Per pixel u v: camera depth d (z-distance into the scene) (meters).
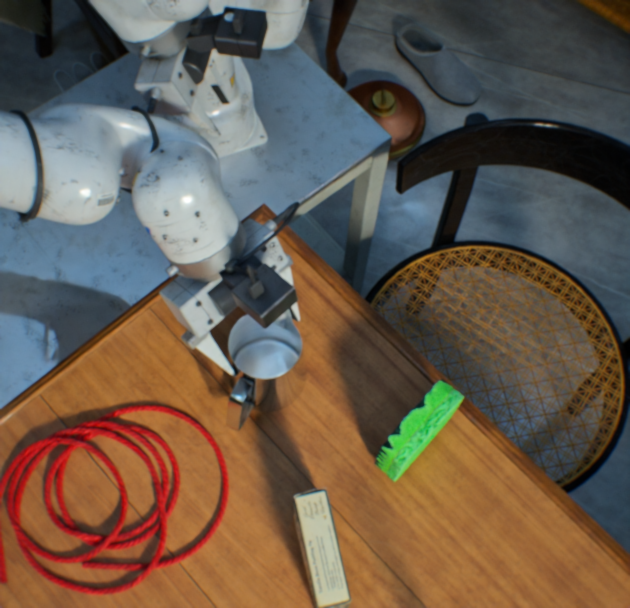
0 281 1.093
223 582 0.858
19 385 1.034
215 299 0.769
